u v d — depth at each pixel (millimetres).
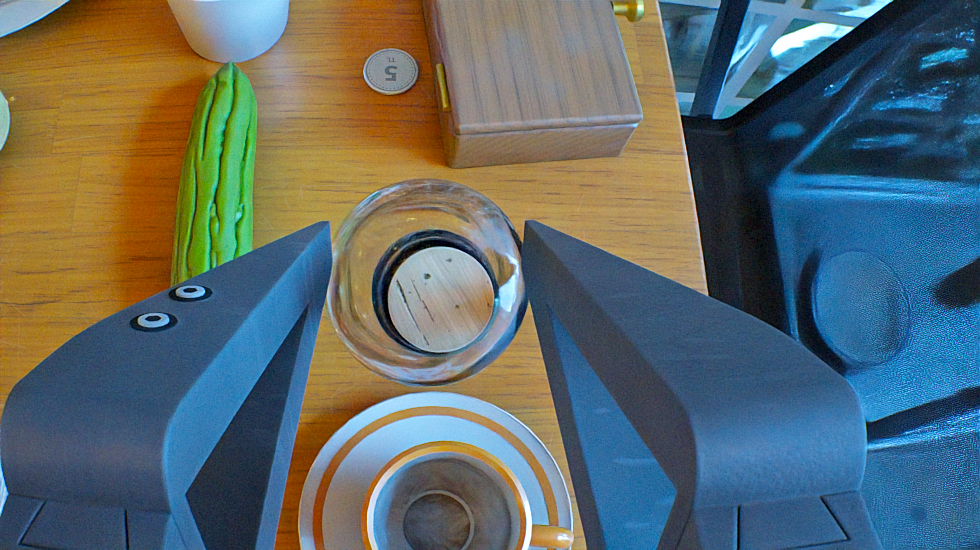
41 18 398
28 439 69
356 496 334
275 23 391
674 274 398
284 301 113
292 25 416
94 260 359
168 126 387
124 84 391
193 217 336
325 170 390
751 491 74
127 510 70
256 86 401
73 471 69
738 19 686
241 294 103
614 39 389
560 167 408
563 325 121
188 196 340
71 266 356
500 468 294
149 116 387
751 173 779
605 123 375
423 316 118
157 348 84
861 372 629
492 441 347
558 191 404
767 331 92
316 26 417
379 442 341
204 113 355
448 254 118
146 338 87
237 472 108
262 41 395
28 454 68
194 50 400
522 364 372
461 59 372
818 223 694
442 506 333
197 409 78
